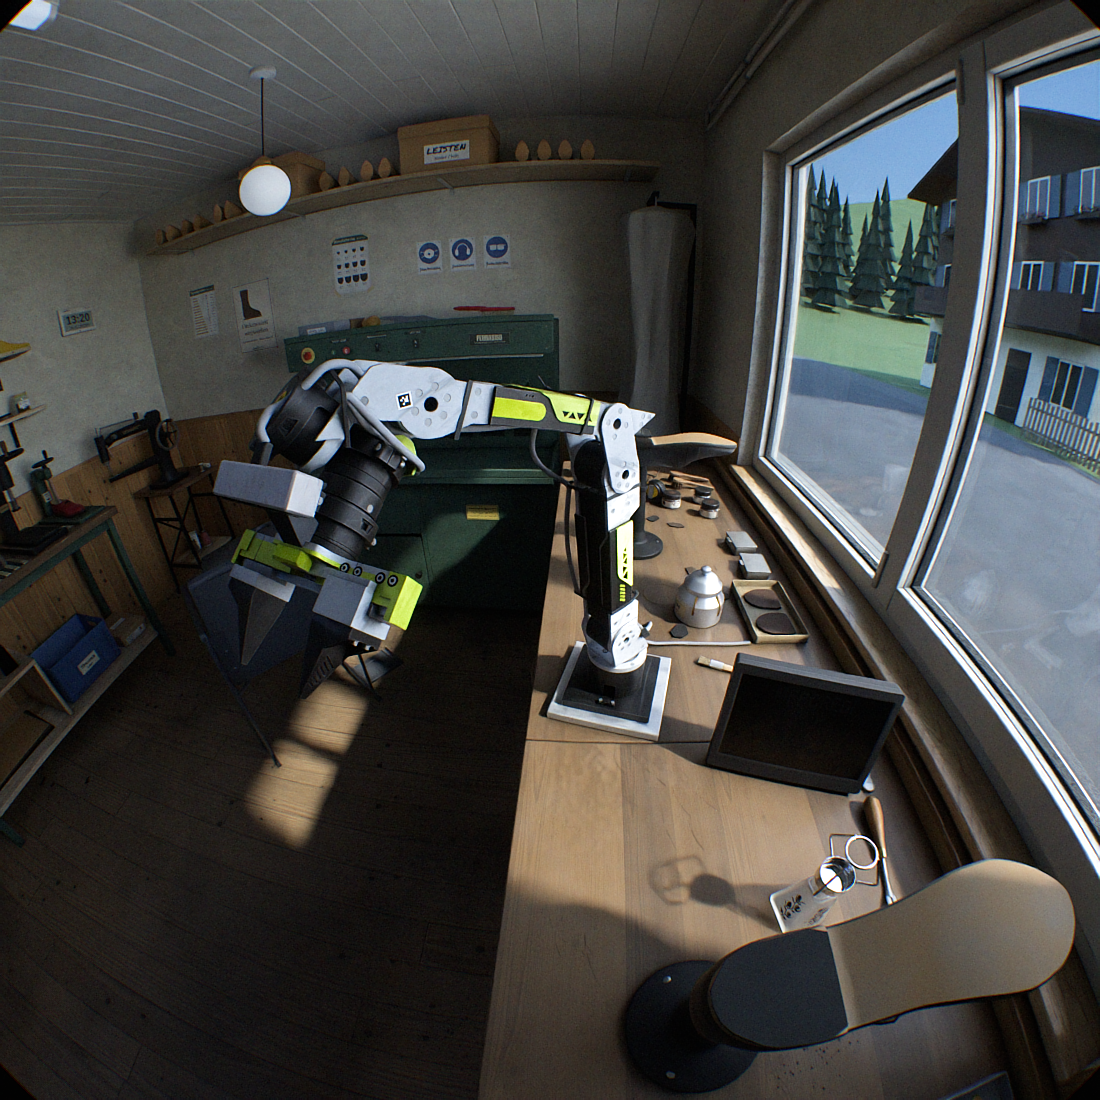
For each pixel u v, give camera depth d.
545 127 1.580
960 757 0.479
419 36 0.850
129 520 2.141
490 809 1.416
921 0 0.269
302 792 1.416
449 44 0.918
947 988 0.133
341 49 0.838
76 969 0.622
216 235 1.727
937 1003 0.129
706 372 1.915
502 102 1.390
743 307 1.383
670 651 0.835
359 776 1.504
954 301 0.492
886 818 0.488
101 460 1.705
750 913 0.414
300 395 0.273
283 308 2.057
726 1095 0.237
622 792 0.583
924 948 0.159
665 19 0.782
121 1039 0.509
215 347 2.165
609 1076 0.270
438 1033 0.775
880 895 0.396
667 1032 0.295
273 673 1.948
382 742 1.651
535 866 0.490
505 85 1.239
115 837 1.079
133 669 1.867
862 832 0.479
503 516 2.038
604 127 1.564
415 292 2.016
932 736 0.521
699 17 0.748
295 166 1.477
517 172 1.569
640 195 1.722
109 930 0.784
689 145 1.572
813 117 0.722
